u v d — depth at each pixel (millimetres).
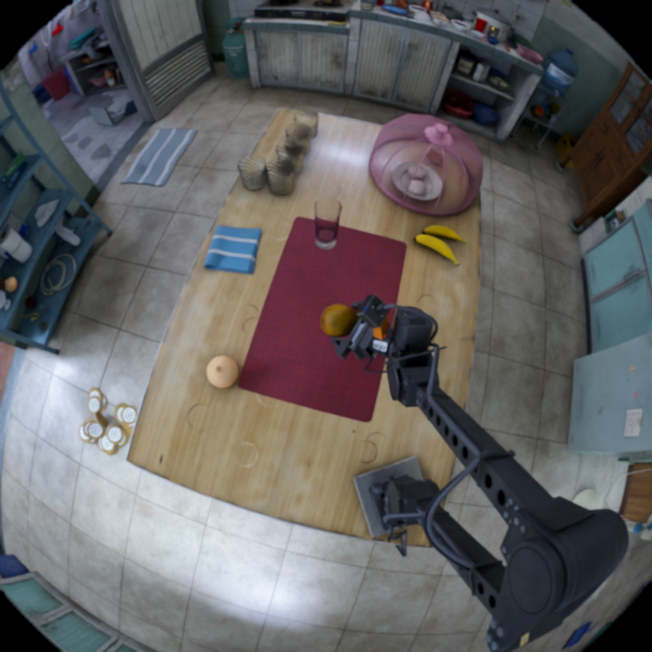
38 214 1179
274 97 2108
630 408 952
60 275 1452
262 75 2025
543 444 1399
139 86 1662
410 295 801
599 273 1494
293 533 1264
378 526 619
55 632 535
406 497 462
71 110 2209
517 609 134
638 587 891
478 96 2115
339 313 628
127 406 1378
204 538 1233
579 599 129
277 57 1841
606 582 1060
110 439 1314
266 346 749
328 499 652
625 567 1069
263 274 805
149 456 660
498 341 1562
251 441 685
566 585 107
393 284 807
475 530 1271
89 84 2214
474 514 1297
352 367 740
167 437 677
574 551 120
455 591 1168
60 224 1421
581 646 777
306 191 890
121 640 889
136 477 1299
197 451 671
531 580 133
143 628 1018
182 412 696
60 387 1402
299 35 1609
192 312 770
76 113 2174
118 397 1410
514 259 1723
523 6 1049
